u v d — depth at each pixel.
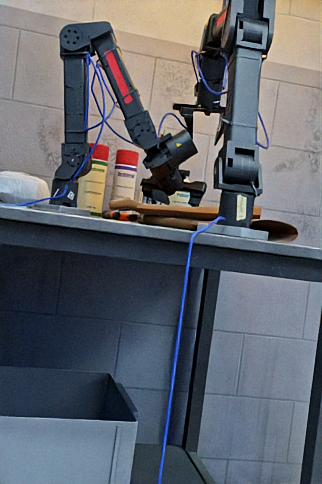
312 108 1.879
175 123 1.790
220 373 1.861
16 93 1.690
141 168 1.775
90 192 1.596
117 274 1.777
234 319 1.861
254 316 1.875
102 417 1.517
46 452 1.131
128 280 1.785
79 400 1.503
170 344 1.822
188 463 1.675
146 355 1.808
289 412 1.916
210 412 1.860
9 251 1.708
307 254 0.983
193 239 0.941
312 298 1.913
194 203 1.367
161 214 1.270
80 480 1.150
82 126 1.306
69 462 1.143
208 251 0.979
